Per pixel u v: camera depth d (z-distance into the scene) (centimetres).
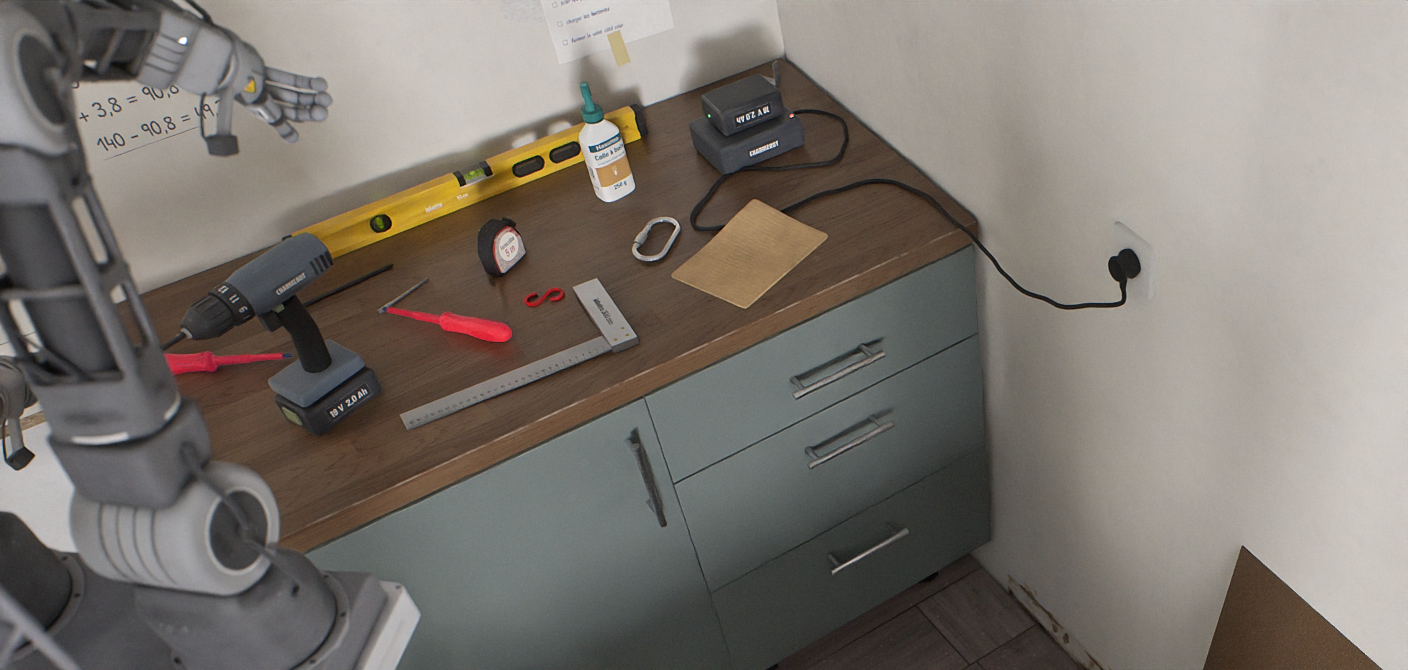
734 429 206.2
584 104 221.9
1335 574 182.2
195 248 197.9
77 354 101.5
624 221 209.4
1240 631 206.1
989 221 210.3
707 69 232.0
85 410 102.9
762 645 245.6
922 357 223.0
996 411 243.6
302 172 200.6
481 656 203.1
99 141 181.4
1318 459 172.2
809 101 230.7
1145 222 176.6
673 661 232.4
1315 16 135.0
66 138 95.6
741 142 214.6
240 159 194.0
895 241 207.5
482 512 185.9
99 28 104.0
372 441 179.3
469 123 211.8
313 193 203.5
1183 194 167.1
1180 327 182.3
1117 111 169.4
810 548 236.4
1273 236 157.3
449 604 192.6
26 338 99.5
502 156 210.7
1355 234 146.1
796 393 204.3
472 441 179.6
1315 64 138.3
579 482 193.4
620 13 215.7
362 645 130.4
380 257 202.9
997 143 196.6
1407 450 157.2
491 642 202.5
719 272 201.5
